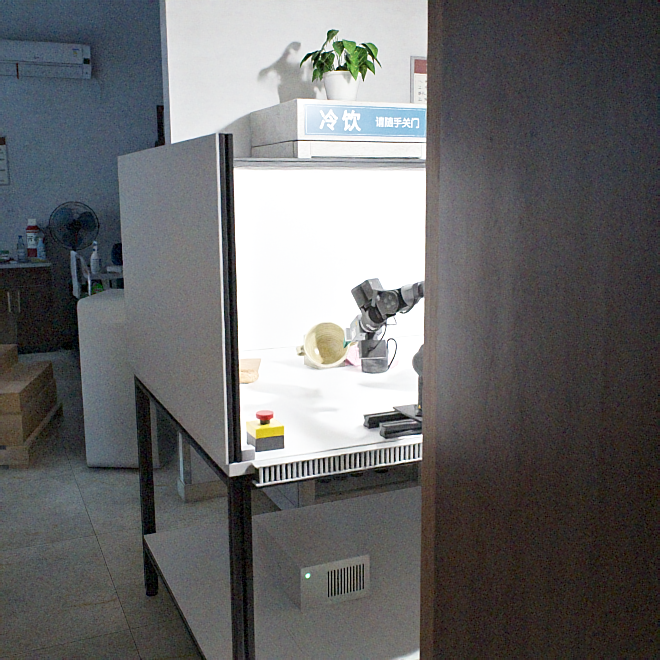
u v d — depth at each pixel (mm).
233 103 3487
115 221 7615
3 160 7137
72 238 7299
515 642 1149
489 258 1149
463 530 1276
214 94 3448
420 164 3027
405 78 3801
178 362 2019
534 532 1085
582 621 997
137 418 2721
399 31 3752
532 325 1058
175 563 2565
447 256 1267
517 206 1073
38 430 4390
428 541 1490
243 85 3493
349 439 1852
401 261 3090
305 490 3243
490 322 1157
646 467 871
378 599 2331
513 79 1063
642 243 855
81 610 2734
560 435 1015
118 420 4024
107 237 7608
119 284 7064
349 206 2965
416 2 3765
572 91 948
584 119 931
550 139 995
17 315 6933
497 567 1184
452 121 1224
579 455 981
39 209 7326
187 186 1803
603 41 892
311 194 2896
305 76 3600
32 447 4412
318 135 3035
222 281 1622
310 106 3004
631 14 848
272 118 3237
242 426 1959
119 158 2567
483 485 1207
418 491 3163
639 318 866
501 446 1151
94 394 4013
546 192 1010
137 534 3337
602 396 933
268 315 2900
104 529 3389
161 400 2279
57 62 7020
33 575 2986
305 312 2958
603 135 902
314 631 2164
